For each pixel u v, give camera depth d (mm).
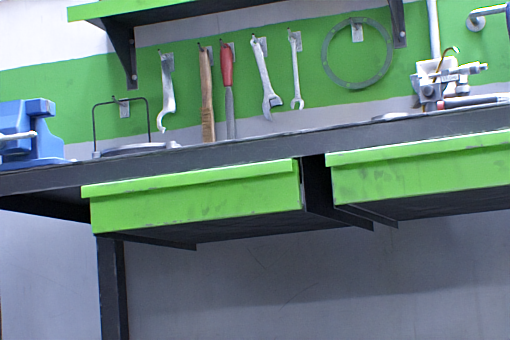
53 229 2963
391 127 2054
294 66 2776
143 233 2350
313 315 2725
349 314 2699
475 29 2680
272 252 2774
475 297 2615
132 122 2929
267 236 2783
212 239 2579
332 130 2087
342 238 2725
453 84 2640
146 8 2725
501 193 2158
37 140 2287
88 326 2901
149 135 2879
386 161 2058
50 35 3030
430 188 2028
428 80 2662
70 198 2672
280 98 2796
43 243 2967
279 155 2113
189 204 2165
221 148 2149
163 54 2890
